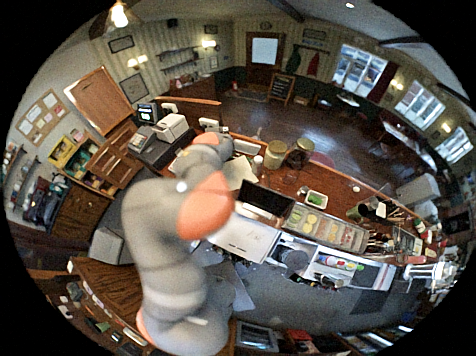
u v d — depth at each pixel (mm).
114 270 753
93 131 1162
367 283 520
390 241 503
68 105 580
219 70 2677
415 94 1104
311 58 1992
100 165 1218
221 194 239
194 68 2069
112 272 702
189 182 233
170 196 195
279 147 678
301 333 671
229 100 3180
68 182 880
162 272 159
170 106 820
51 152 541
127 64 947
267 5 593
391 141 2326
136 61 1024
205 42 1580
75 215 983
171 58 1471
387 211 569
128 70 1043
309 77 2528
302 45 1733
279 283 1219
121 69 934
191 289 164
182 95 2006
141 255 163
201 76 2181
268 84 3268
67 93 399
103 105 909
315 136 2465
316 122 2731
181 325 135
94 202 1306
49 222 531
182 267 187
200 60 2007
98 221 1464
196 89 2169
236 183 779
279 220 671
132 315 351
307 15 753
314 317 870
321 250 727
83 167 1038
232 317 948
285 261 641
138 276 936
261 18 1268
